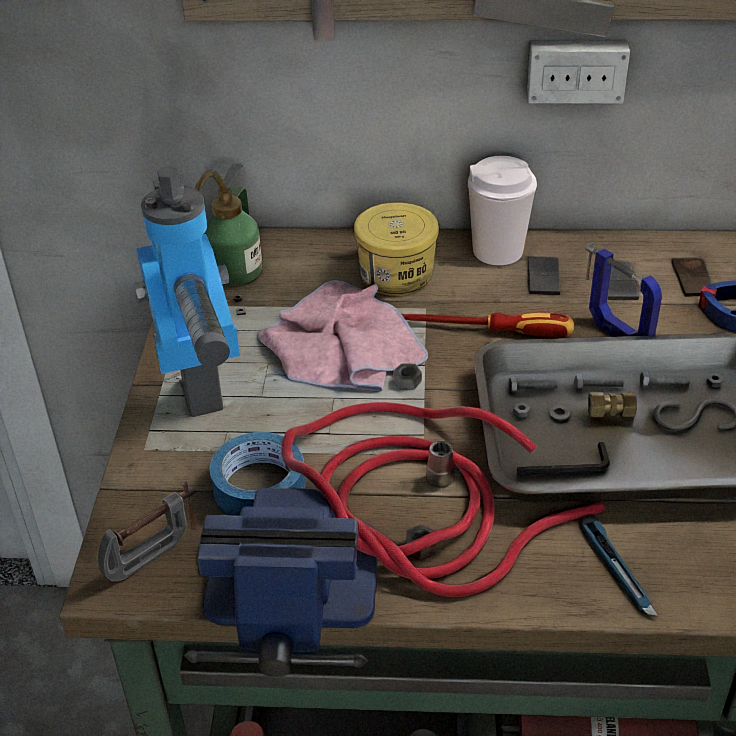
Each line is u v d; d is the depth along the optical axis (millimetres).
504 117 1512
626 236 1600
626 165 1550
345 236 1619
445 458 1215
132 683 1243
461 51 1454
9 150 1585
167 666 1215
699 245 1579
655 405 1330
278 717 1773
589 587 1132
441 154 1554
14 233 1678
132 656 1210
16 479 2031
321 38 1397
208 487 1250
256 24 1444
